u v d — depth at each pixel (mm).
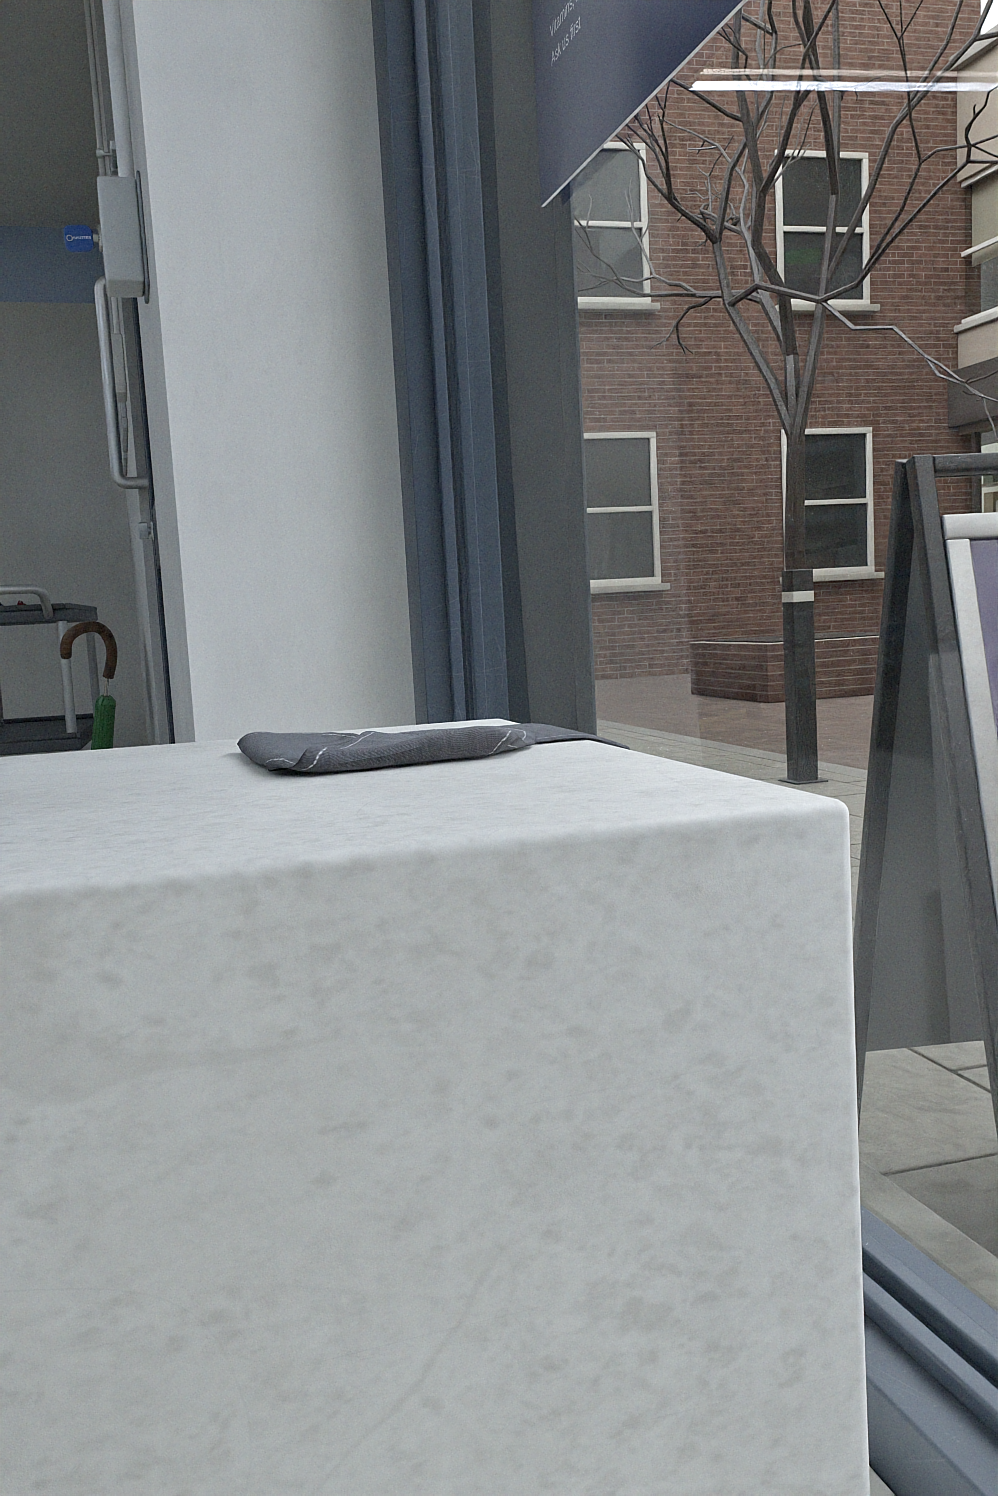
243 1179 295
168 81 1146
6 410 4867
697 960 322
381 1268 306
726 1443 337
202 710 1202
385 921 299
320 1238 301
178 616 1335
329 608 1226
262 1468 303
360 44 1189
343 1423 307
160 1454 296
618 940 316
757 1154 332
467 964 305
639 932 317
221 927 288
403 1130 305
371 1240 305
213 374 1178
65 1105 283
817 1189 337
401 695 1253
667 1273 327
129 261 1304
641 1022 319
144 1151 288
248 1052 293
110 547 5012
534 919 309
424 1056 304
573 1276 320
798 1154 335
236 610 1203
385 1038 301
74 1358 288
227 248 1172
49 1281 285
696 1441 334
